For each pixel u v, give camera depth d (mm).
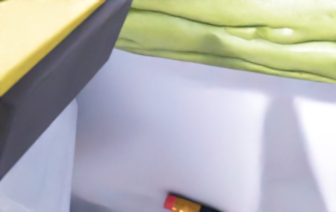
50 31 62
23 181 171
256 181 226
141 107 212
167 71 190
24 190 169
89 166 266
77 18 66
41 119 67
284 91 178
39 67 60
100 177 271
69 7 67
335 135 186
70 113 210
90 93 216
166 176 248
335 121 181
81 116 232
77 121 236
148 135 226
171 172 244
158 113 211
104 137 239
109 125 230
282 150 203
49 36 61
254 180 226
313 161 202
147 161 243
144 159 243
